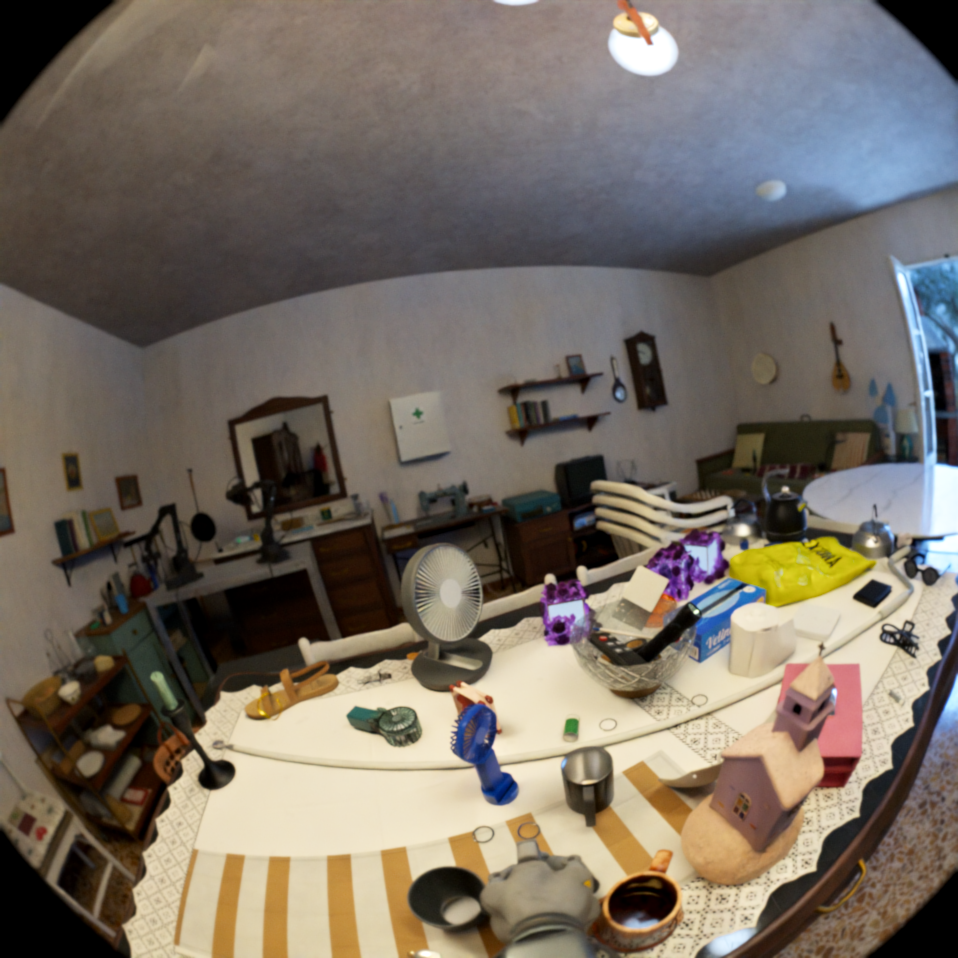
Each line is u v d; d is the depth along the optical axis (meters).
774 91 0.743
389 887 0.274
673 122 1.188
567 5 0.530
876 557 0.680
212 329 2.397
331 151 1.169
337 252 2.130
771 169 1.432
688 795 0.352
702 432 3.788
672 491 3.361
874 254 1.699
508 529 2.999
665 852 0.227
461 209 1.985
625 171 1.693
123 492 1.824
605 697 0.627
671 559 0.906
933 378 2.241
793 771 0.194
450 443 3.031
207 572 1.815
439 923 0.208
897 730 0.236
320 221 1.709
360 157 1.278
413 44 0.679
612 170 1.686
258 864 0.268
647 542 1.466
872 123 0.578
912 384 1.752
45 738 0.446
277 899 0.213
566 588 0.855
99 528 1.458
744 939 0.096
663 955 0.121
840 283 2.182
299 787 0.459
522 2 0.287
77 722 0.721
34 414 0.920
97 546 1.290
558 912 0.152
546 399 3.239
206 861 0.234
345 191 1.510
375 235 2.061
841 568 0.680
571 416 3.118
